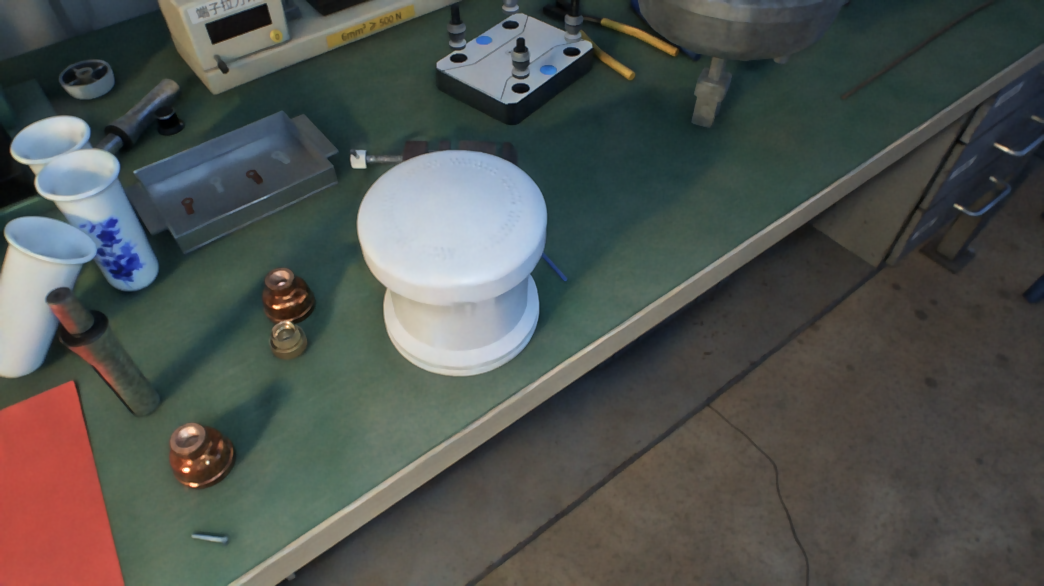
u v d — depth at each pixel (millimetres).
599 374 1364
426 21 945
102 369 511
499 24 881
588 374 1364
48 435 555
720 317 1449
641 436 1279
